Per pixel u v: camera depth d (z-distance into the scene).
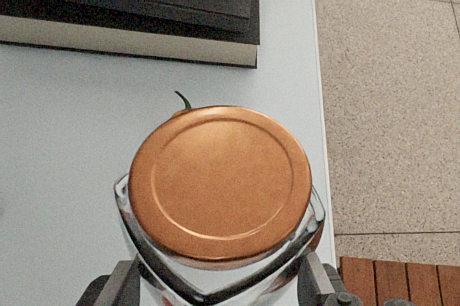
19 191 0.377
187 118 0.152
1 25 0.404
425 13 1.738
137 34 0.427
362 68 1.523
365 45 1.575
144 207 0.131
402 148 1.421
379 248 1.245
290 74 0.508
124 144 0.418
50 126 0.407
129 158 0.413
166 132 0.147
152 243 0.133
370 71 1.527
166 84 0.458
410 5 1.734
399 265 0.764
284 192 0.146
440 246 1.302
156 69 0.462
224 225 0.135
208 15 0.407
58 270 0.359
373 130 1.420
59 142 0.403
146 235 0.131
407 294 0.746
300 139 0.474
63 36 0.422
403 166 1.391
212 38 0.438
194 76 0.471
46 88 0.421
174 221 0.132
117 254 0.375
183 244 0.128
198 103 0.458
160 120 0.438
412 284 0.755
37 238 0.365
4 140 0.391
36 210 0.374
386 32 1.633
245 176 0.146
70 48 0.437
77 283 0.358
